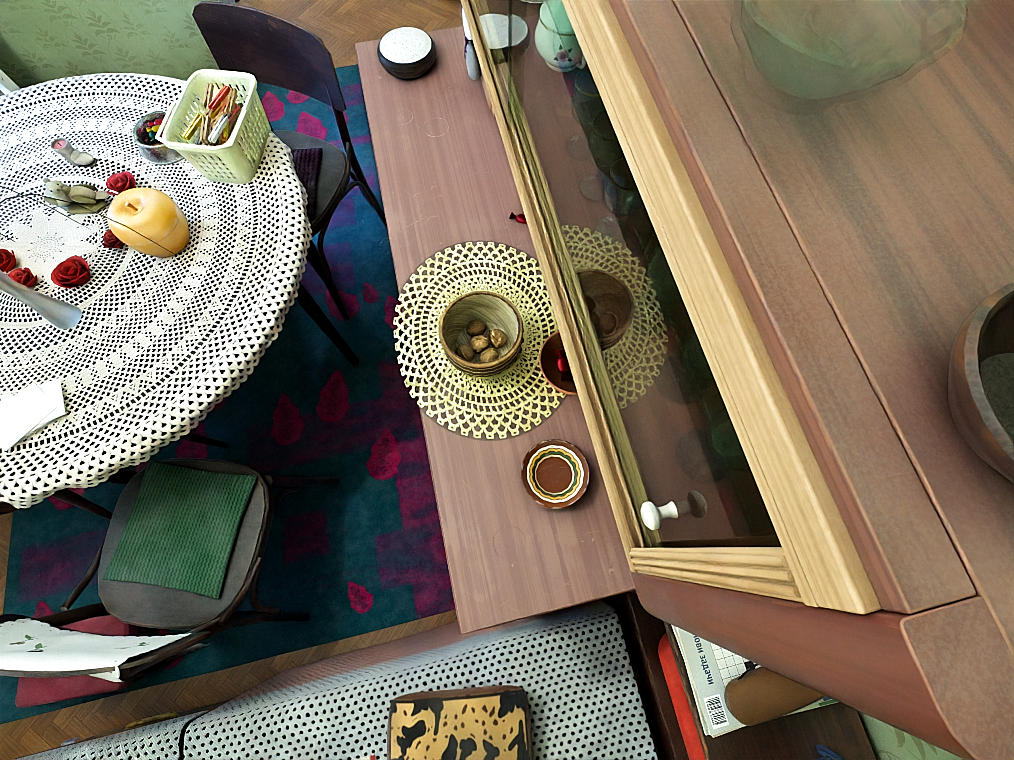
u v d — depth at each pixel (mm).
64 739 1410
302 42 1261
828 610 185
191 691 1454
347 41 2402
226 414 1742
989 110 224
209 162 1121
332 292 1720
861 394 176
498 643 1011
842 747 698
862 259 196
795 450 182
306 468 1678
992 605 153
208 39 1349
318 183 1531
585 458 764
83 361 1002
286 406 1753
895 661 156
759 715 666
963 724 142
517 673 988
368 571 1566
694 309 231
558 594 720
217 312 1041
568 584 725
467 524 753
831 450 170
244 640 1496
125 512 1187
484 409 815
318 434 1719
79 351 1008
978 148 217
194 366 998
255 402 1758
